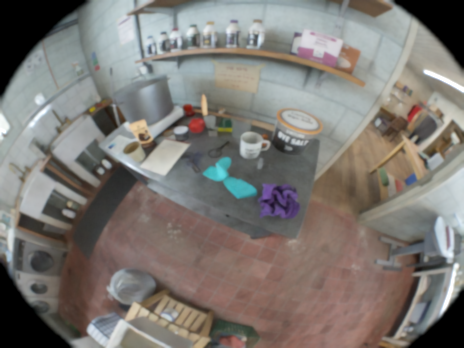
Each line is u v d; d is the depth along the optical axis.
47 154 0.528
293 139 0.517
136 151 0.494
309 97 0.524
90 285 0.617
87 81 0.718
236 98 0.689
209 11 0.226
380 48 0.144
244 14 0.233
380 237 1.112
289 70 0.444
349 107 0.463
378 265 0.937
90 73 0.676
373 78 0.282
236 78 0.569
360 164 1.800
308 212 1.346
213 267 1.021
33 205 0.377
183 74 0.627
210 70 0.567
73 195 0.976
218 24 0.300
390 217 0.892
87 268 0.739
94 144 1.356
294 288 0.915
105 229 1.067
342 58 0.259
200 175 0.533
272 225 0.441
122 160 0.557
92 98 0.952
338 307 0.718
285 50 0.361
